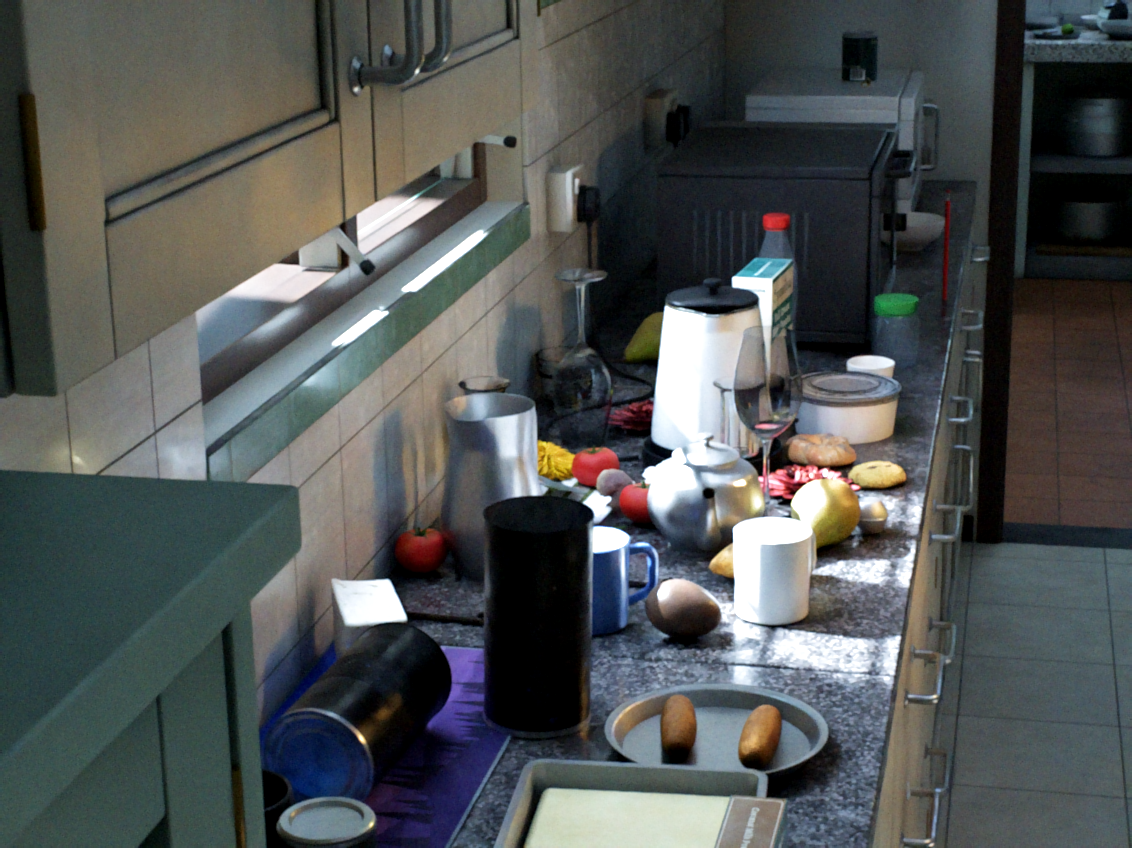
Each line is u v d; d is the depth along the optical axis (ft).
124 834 2.067
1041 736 12.772
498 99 4.708
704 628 6.899
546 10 9.690
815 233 10.389
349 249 7.518
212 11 3.104
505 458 7.387
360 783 5.683
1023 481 17.567
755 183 10.383
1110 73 25.879
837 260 10.403
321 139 3.534
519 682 6.196
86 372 2.675
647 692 6.396
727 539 7.674
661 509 7.687
